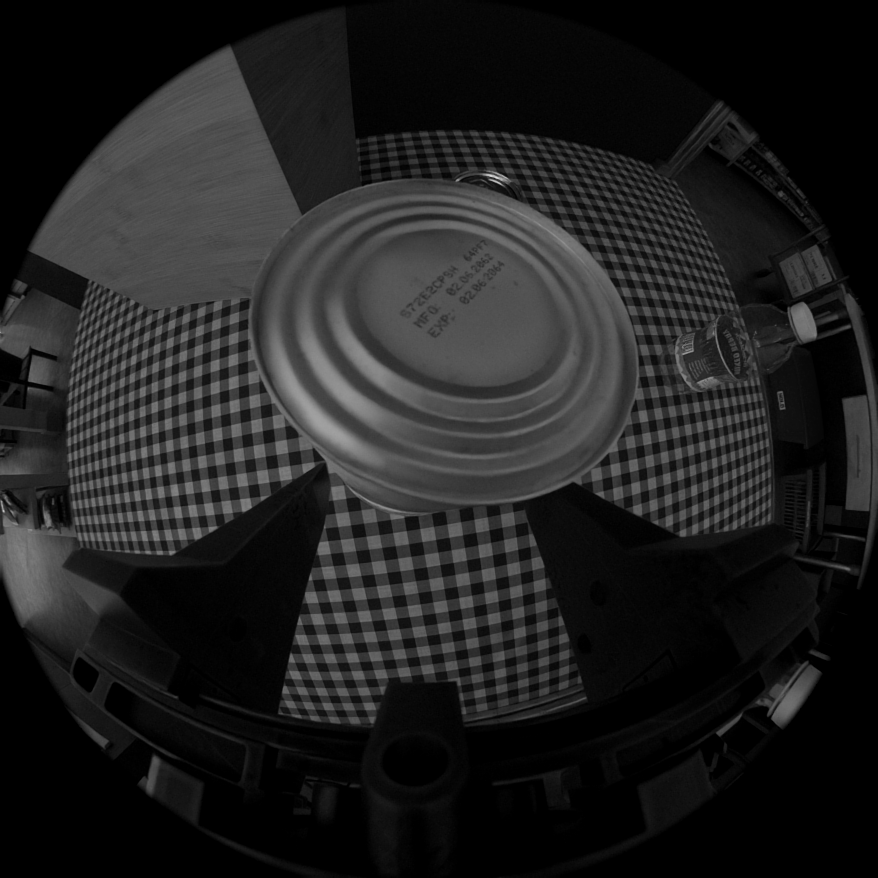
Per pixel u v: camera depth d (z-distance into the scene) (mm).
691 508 316
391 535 300
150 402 292
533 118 294
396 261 52
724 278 339
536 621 302
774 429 916
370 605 295
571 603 71
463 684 295
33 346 966
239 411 297
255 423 298
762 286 1237
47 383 979
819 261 606
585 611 65
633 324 322
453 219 57
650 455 315
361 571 297
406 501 55
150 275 205
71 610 921
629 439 315
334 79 113
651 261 329
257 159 106
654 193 340
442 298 51
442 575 300
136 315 294
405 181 56
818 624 1197
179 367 295
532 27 112
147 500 286
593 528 62
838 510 979
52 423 896
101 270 161
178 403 294
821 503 711
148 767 512
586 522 65
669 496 315
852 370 479
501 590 302
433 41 151
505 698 296
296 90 86
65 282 307
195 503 290
